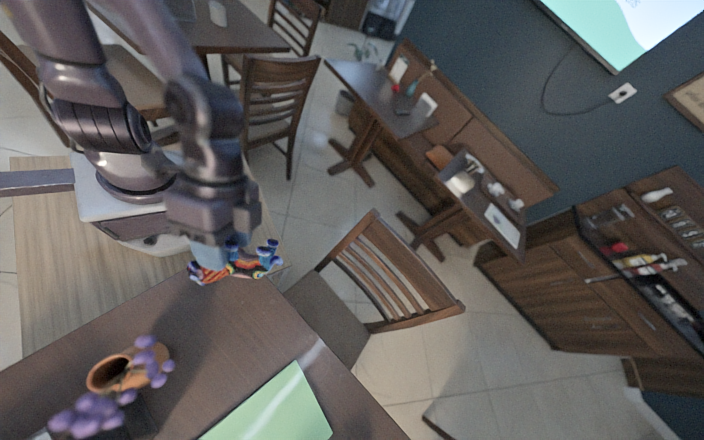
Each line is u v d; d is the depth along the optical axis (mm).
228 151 193
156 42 150
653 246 1553
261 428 364
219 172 192
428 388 1307
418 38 1809
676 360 2323
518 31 1438
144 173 363
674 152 1296
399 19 4865
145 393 330
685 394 2105
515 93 1607
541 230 1791
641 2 1084
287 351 445
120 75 888
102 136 287
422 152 1919
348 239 658
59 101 259
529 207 1943
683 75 1150
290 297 768
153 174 235
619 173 1484
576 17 1227
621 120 1360
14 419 271
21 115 1027
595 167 1543
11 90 1059
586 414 1867
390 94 1466
